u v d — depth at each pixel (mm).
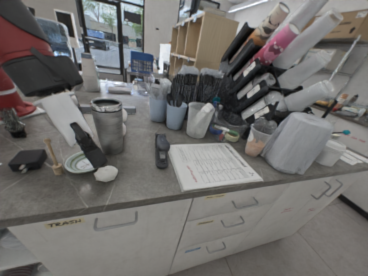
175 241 608
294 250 1184
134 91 1182
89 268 530
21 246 452
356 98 2091
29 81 250
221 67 907
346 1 2299
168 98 618
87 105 718
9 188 329
